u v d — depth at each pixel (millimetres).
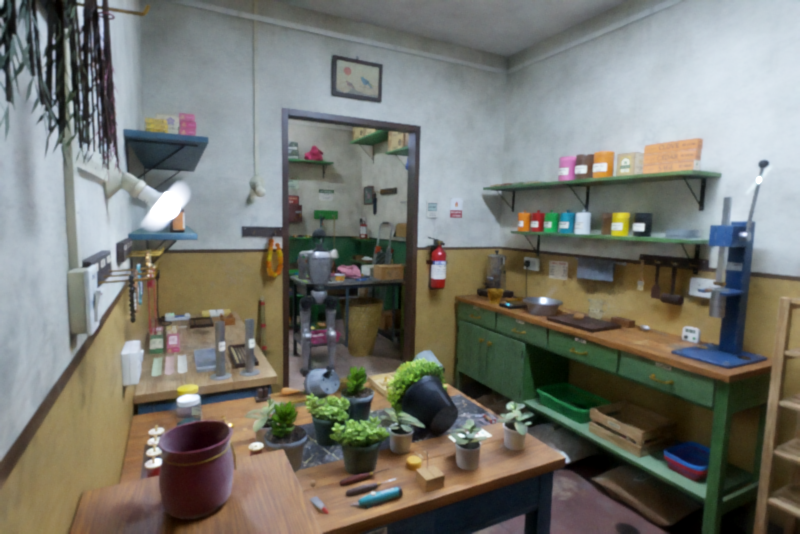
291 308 5921
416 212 3225
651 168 2244
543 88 3136
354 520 922
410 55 3084
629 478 2280
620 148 2611
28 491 423
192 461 577
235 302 2722
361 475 1061
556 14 2736
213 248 2634
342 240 6150
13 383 393
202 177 2569
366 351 4587
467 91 3324
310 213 5907
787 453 1711
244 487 664
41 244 488
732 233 1837
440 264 3219
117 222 1155
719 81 2131
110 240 1018
